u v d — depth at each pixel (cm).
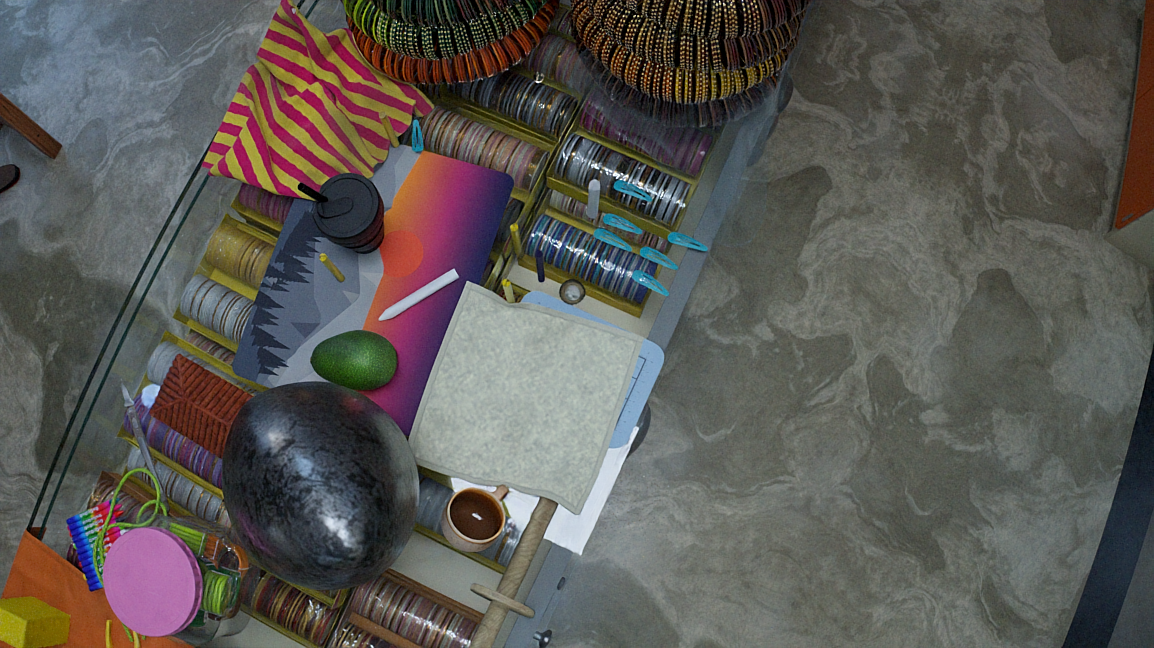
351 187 95.3
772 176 211.3
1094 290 207.5
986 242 209.3
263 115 108.6
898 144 214.4
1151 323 206.0
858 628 188.0
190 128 211.0
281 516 74.0
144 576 78.7
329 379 97.1
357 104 109.2
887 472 196.1
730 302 204.1
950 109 217.3
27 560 94.7
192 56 215.7
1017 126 217.2
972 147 215.1
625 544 191.5
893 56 220.2
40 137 198.4
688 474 195.2
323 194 95.1
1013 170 214.1
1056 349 203.7
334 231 93.9
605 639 186.7
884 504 194.5
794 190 210.6
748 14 82.5
